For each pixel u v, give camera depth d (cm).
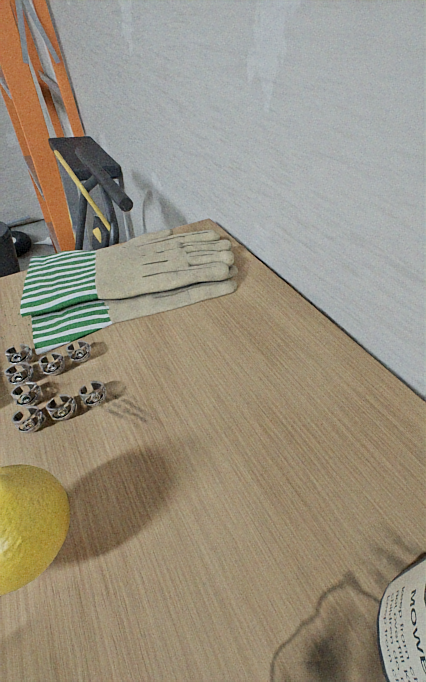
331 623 20.3
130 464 27.2
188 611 20.8
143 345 36.1
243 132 41.6
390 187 27.6
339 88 28.4
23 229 230.6
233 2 35.5
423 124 23.9
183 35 45.4
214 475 26.5
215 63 41.6
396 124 25.4
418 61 22.9
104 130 96.1
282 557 22.6
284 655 19.5
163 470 26.8
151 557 22.8
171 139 60.1
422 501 24.9
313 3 27.9
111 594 21.5
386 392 31.4
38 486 19.4
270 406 30.7
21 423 28.1
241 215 49.0
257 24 33.7
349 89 27.7
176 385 32.5
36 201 229.4
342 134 29.7
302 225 38.4
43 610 21.1
